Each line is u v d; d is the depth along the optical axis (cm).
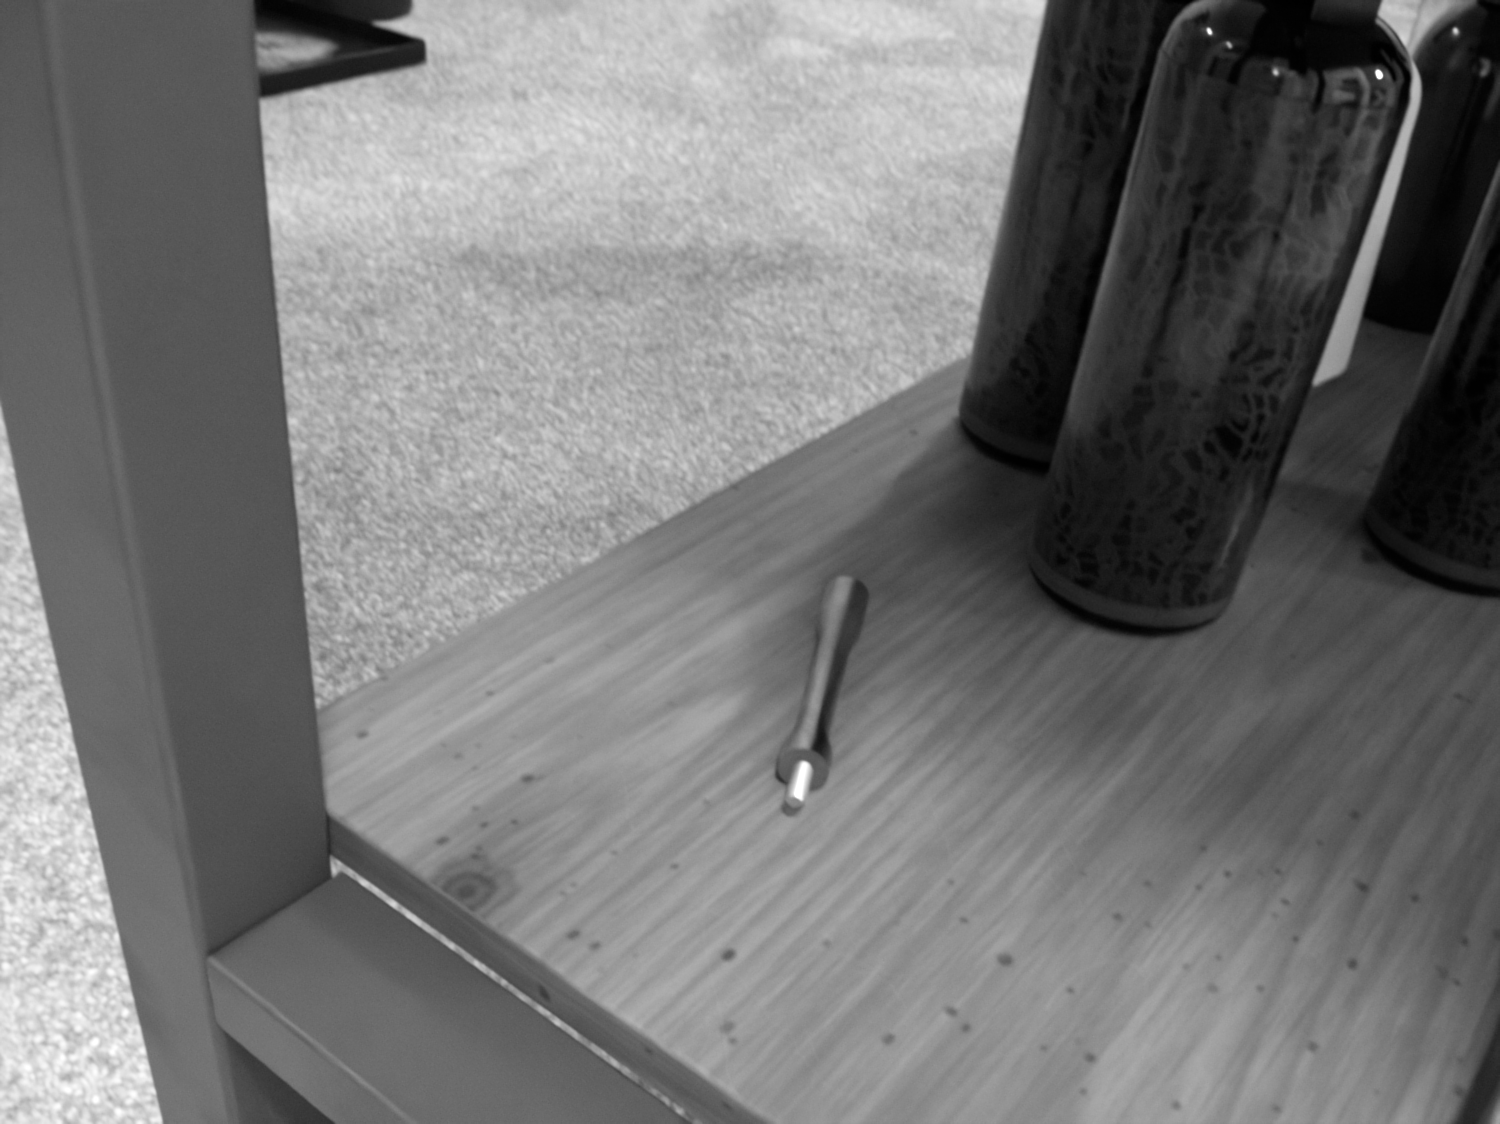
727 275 135.1
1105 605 49.5
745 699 45.4
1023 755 44.5
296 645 35.3
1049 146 52.0
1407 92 40.0
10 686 80.3
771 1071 34.3
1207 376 44.0
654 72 185.3
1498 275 48.7
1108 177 51.3
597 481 103.6
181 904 37.1
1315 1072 35.9
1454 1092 35.7
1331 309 43.6
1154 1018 36.7
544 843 39.6
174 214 27.4
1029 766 44.1
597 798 41.2
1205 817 43.0
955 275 140.2
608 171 154.3
